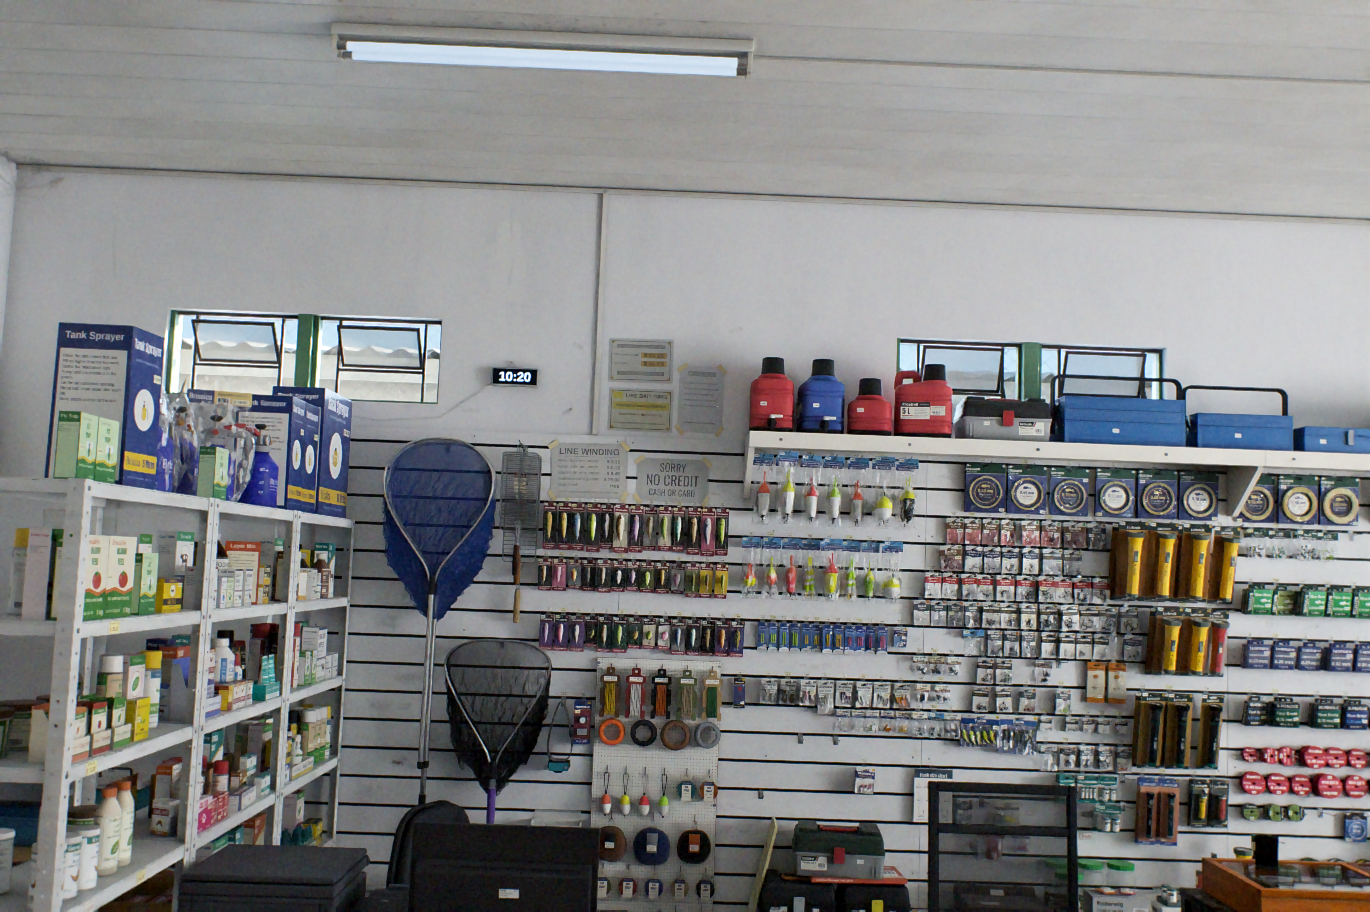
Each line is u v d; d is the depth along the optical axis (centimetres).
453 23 357.5
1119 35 349.4
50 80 412.8
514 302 504.3
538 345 503.0
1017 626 494.5
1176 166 456.9
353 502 494.2
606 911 338.6
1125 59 365.3
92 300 501.4
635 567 489.0
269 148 474.2
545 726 487.9
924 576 494.2
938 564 496.1
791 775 487.9
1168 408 476.6
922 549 496.5
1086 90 389.4
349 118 438.4
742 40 360.8
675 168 480.3
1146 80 379.9
